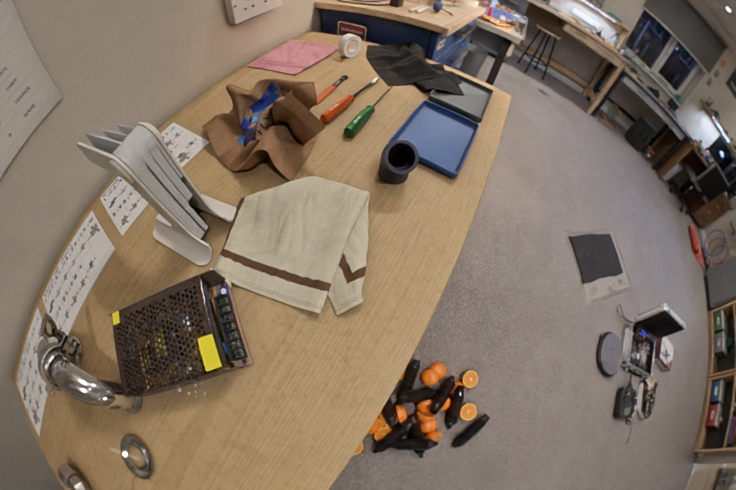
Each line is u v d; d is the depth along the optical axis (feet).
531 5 5.657
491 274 3.629
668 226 4.724
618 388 2.769
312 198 0.967
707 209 4.279
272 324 0.813
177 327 0.646
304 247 0.917
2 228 0.368
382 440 2.460
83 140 0.757
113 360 0.663
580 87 7.228
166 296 0.683
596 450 2.298
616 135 6.448
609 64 5.493
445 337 3.210
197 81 1.298
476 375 2.913
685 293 3.674
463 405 2.754
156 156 0.544
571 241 3.966
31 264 0.611
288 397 0.715
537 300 3.481
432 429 2.605
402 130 1.219
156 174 0.569
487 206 4.163
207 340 0.642
